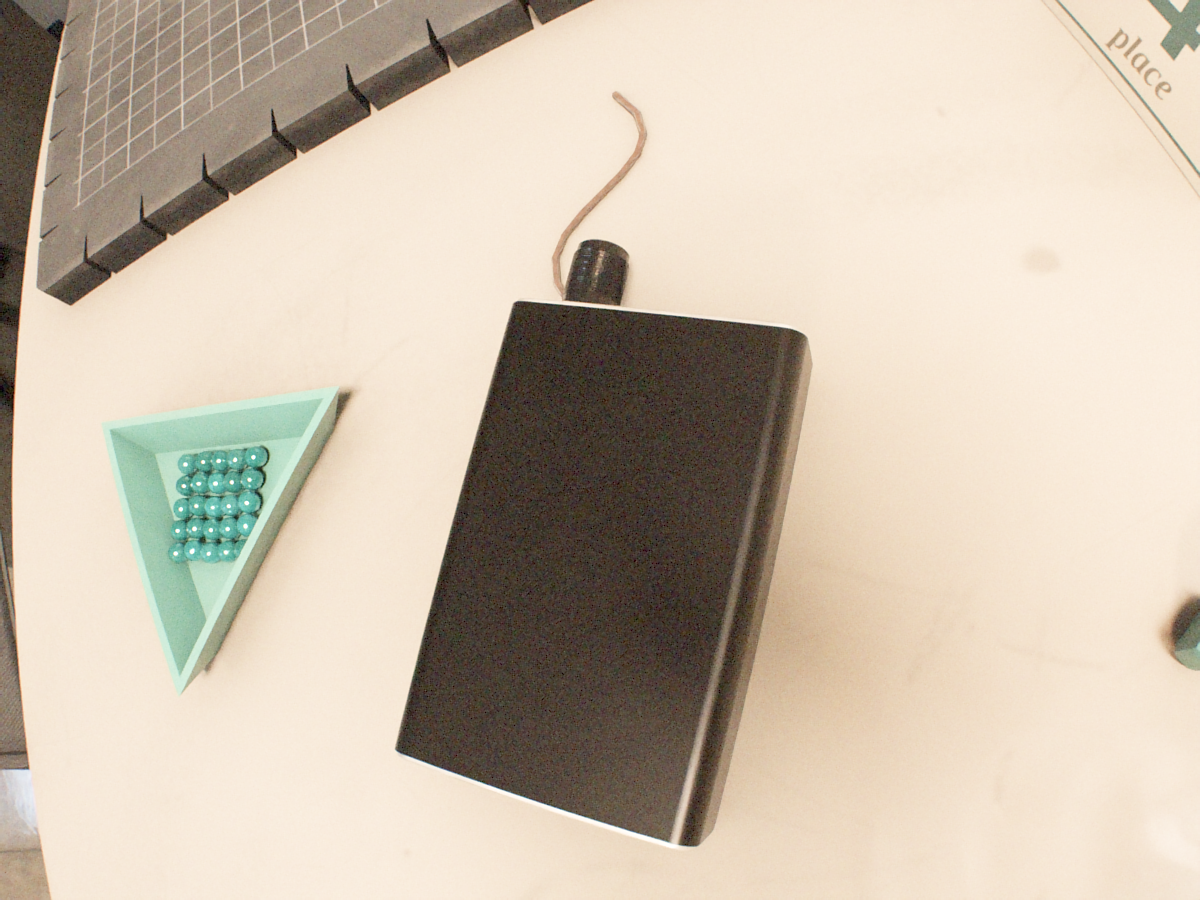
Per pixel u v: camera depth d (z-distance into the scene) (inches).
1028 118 6.48
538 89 8.25
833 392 6.39
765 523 5.41
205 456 7.93
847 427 6.28
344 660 7.08
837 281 6.63
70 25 11.65
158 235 9.42
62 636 8.34
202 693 7.48
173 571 7.70
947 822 5.22
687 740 5.10
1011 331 6.06
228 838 6.94
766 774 5.73
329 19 9.01
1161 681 4.99
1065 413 5.75
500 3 8.12
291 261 8.67
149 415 8.05
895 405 6.20
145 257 9.61
